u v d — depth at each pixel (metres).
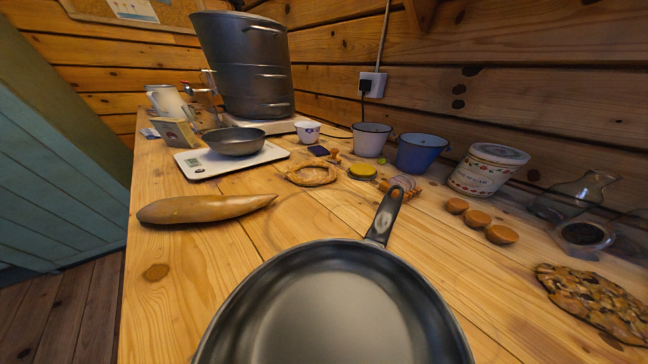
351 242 0.220
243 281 0.172
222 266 0.218
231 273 0.211
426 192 0.378
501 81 0.361
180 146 0.519
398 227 0.287
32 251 0.718
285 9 0.710
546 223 0.312
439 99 0.458
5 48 0.568
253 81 0.510
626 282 0.224
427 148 0.379
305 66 0.779
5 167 0.562
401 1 0.422
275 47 0.490
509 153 0.325
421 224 0.295
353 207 0.325
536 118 0.349
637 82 0.260
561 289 0.202
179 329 0.164
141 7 0.835
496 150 0.335
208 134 0.439
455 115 0.448
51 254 0.760
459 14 0.361
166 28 0.909
